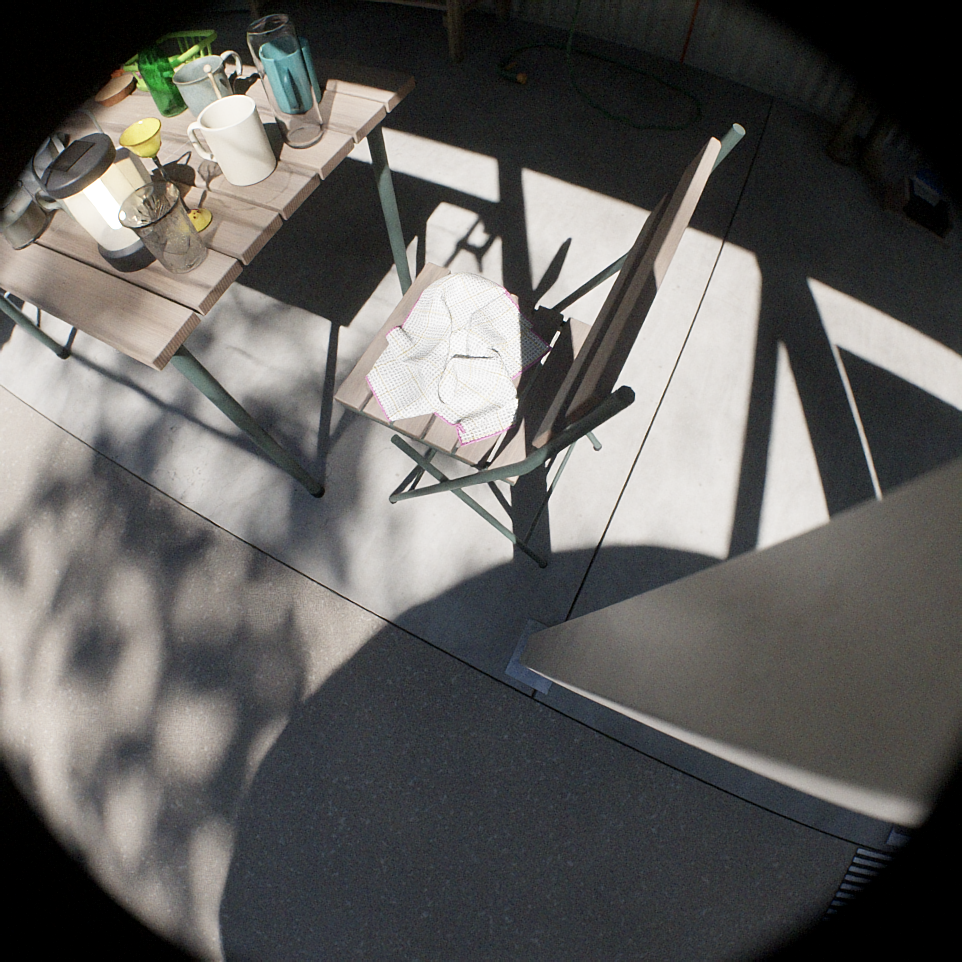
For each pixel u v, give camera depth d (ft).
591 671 1.142
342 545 3.992
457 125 5.746
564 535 4.002
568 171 5.433
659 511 4.063
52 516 4.096
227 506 4.112
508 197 5.285
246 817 3.308
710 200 5.286
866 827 3.180
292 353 4.620
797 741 0.339
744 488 4.123
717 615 0.602
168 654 3.703
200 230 2.030
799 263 4.979
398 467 4.217
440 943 3.025
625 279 1.823
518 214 5.193
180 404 4.454
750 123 5.830
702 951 2.946
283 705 3.583
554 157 5.519
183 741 3.483
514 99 5.933
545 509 4.078
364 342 4.650
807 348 4.604
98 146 1.522
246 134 1.902
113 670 3.653
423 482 4.168
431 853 3.240
